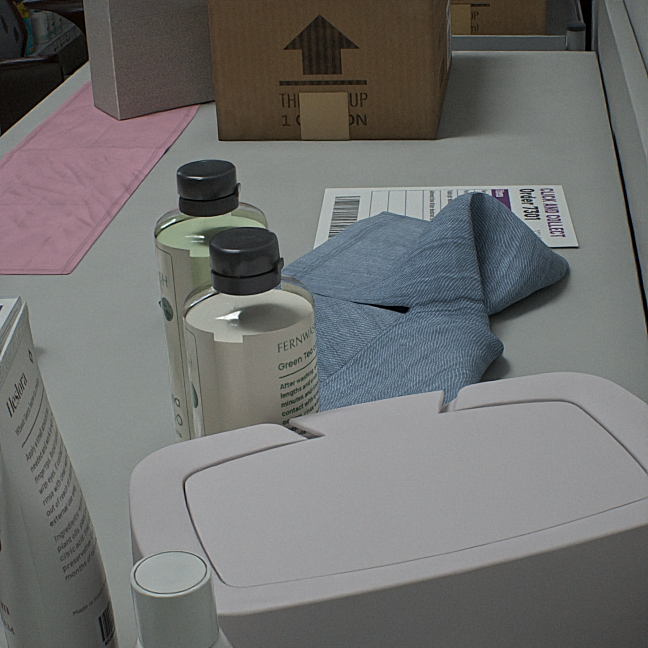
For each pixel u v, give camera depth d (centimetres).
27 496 51.7
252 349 61.1
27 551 52.8
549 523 53.9
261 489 56.8
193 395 64.2
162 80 145.1
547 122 136.6
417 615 50.5
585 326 93.2
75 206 120.4
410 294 90.7
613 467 57.4
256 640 49.3
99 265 107.7
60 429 83.7
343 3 127.9
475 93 147.4
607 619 53.2
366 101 131.8
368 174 124.3
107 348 93.9
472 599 50.9
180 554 43.1
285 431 60.7
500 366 88.4
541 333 92.5
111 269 106.8
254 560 52.6
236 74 132.5
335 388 85.0
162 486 57.4
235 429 63.1
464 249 92.8
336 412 62.0
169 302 72.8
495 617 51.4
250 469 58.3
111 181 126.2
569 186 119.0
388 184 121.5
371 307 90.7
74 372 90.8
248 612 48.9
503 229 96.7
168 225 75.0
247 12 129.6
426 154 128.8
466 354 83.7
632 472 57.0
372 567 52.0
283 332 61.3
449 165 125.5
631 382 85.4
